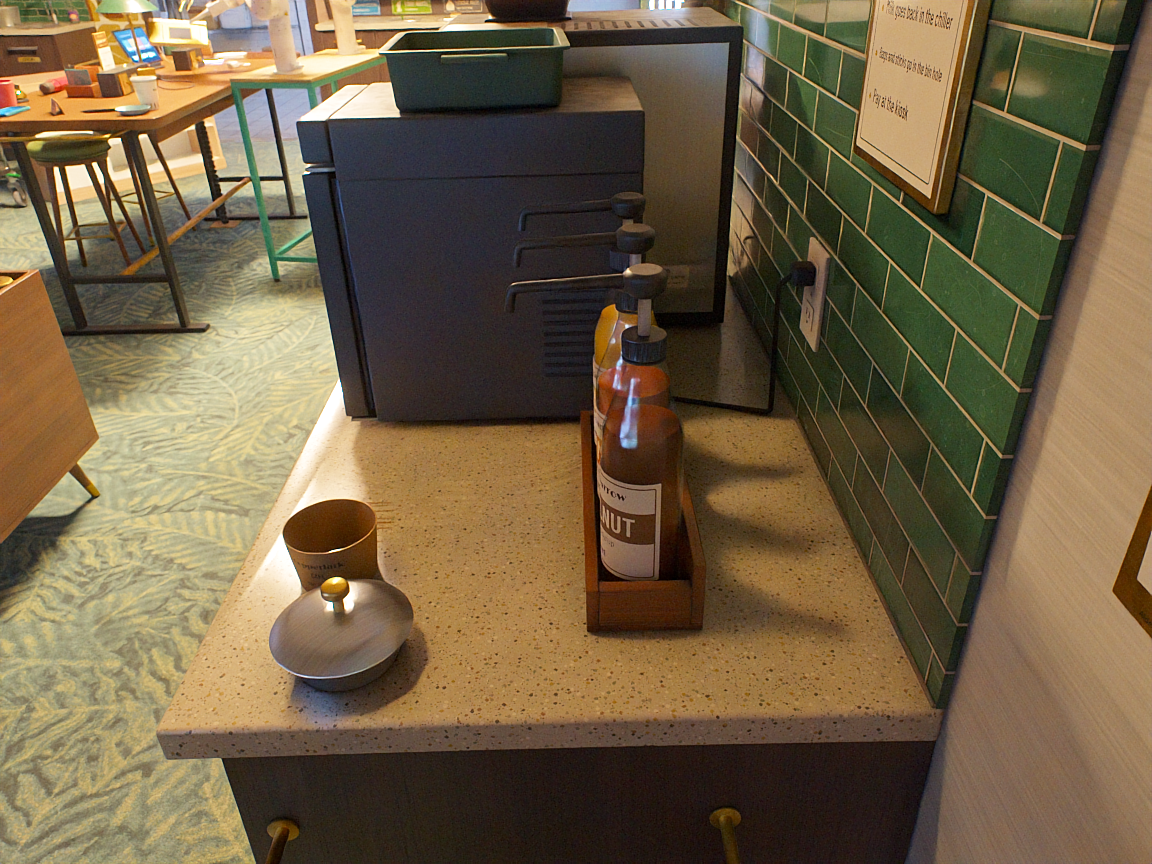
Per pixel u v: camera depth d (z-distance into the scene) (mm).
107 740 1824
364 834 769
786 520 917
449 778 733
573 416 1103
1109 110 465
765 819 763
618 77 1118
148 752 1794
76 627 2126
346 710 708
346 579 796
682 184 1244
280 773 727
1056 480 528
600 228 978
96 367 3420
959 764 678
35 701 1924
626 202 837
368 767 725
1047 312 523
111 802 1694
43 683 1970
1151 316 439
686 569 789
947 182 632
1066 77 492
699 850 785
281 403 3117
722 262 1305
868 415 833
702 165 1231
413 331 1040
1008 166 557
